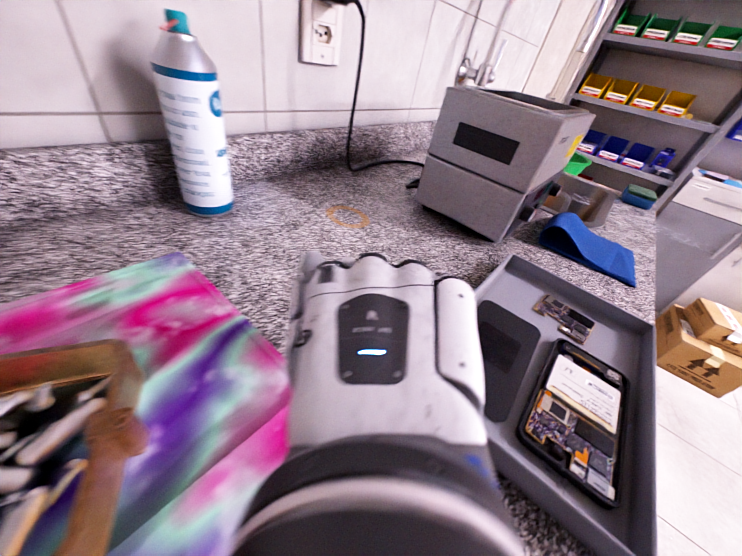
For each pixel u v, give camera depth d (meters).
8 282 0.253
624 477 0.219
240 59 0.391
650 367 0.290
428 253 0.415
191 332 0.247
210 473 0.177
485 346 0.291
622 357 0.319
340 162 0.616
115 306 0.253
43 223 0.316
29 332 0.222
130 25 0.303
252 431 0.198
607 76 1.945
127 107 0.333
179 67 0.281
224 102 0.403
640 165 1.736
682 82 1.761
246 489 0.174
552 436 0.228
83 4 0.275
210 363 0.230
